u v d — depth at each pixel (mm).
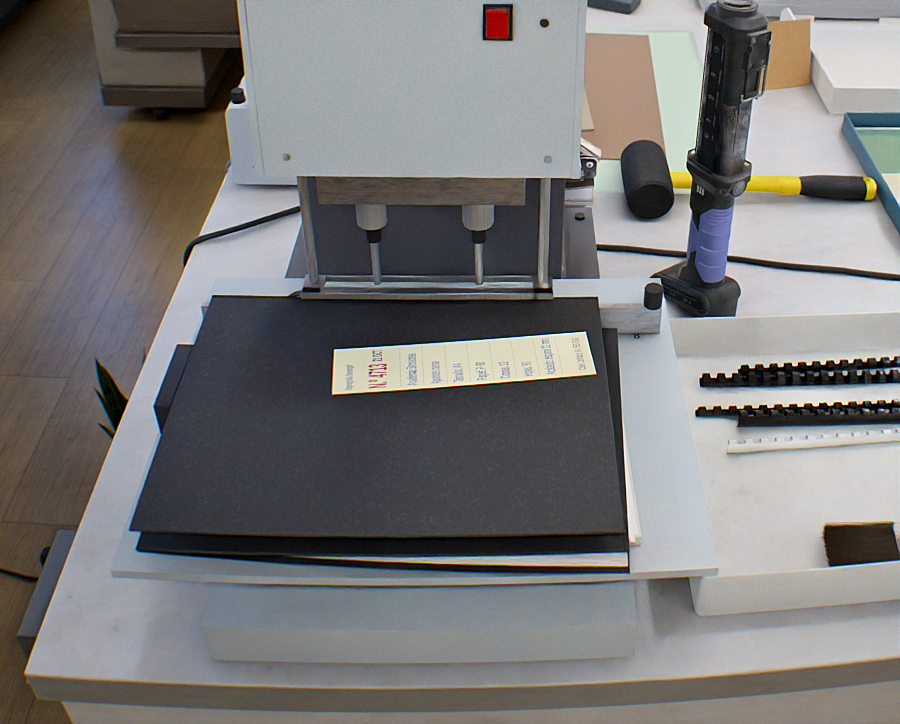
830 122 1466
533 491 640
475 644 664
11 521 1696
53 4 3801
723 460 876
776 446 883
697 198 1003
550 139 705
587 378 739
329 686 652
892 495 849
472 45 667
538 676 677
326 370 722
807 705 743
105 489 779
